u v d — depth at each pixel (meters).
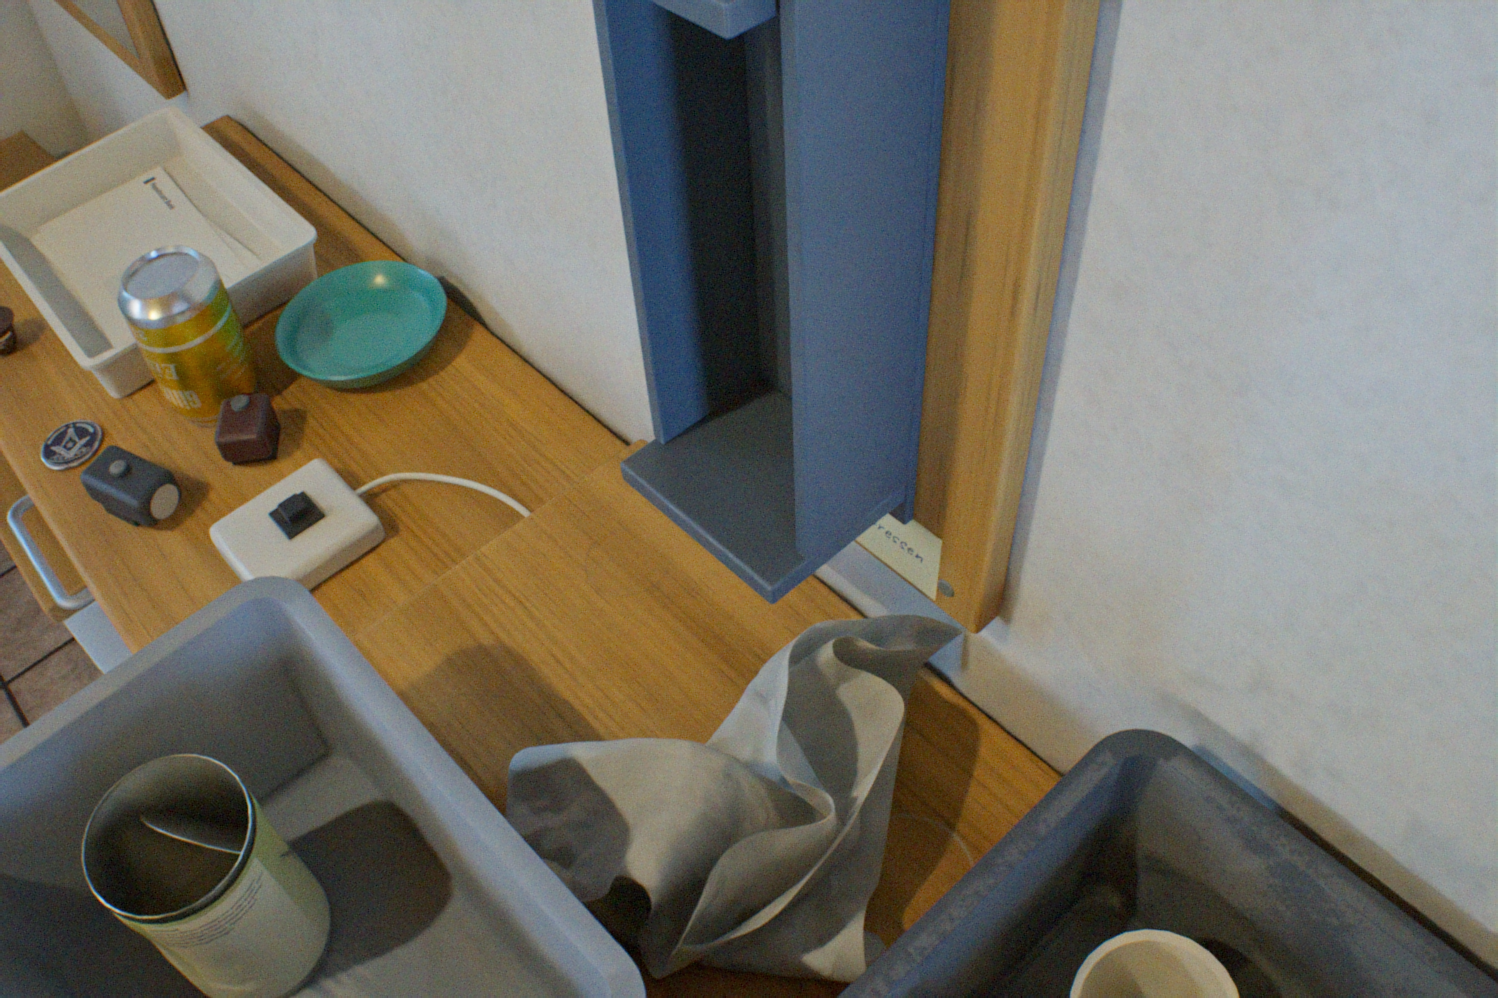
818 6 0.337
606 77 0.424
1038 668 0.596
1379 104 0.310
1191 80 0.351
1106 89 0.376
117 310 0.907
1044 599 0.560
